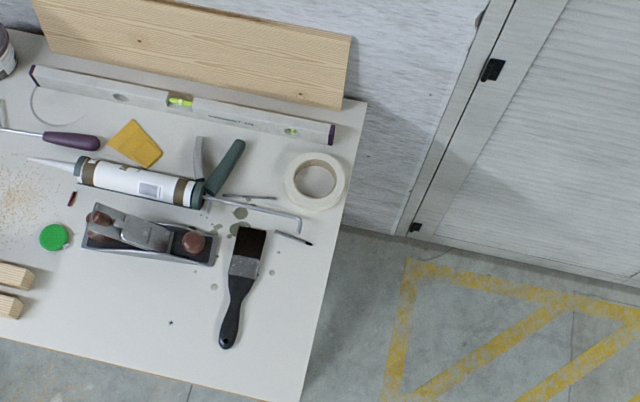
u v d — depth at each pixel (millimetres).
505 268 2095
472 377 1975
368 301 2051
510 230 1885
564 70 1187
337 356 1991
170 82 1402
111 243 1267
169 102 1355
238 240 1266
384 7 1125
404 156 1609
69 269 1255
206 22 1243
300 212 1302
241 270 1243
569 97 1257
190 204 1294
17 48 1426
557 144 1407
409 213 1930
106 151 1343
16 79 1399
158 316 1226
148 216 1295
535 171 1546
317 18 1193
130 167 1288
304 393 1952
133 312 1228
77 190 1312
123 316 1225
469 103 1334
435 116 1408
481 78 1233
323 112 1381
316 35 1212
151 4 1235
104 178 1271
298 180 1326
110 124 1365
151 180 1266
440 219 1919
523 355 1999
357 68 1310
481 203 1769
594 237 1800
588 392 1964
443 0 1076
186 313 1229
